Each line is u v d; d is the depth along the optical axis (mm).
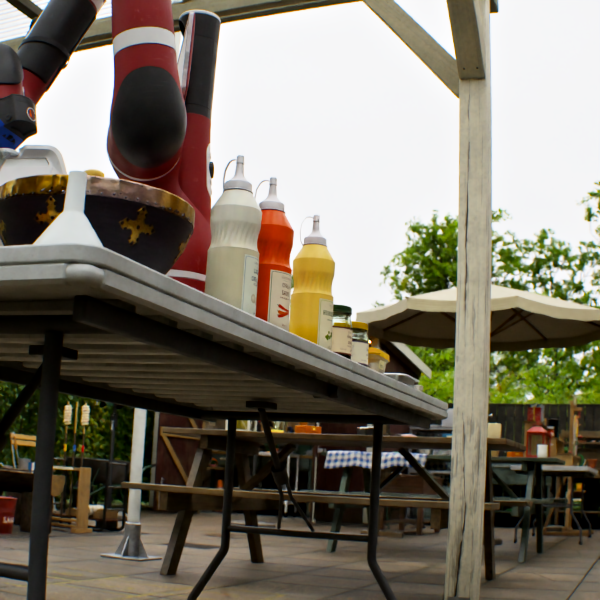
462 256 3013
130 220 1266
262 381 1993
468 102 3104
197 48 1750
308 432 5074
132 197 1261
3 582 3648
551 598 4209
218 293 1498
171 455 11815
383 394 2047
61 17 1640
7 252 1038
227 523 2652
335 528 6949
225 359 1401
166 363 1714
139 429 5411
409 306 8075
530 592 4466
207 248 1687
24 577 1139
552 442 8823
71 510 7425
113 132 1542
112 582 4049
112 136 1556
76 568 4480
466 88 3116
